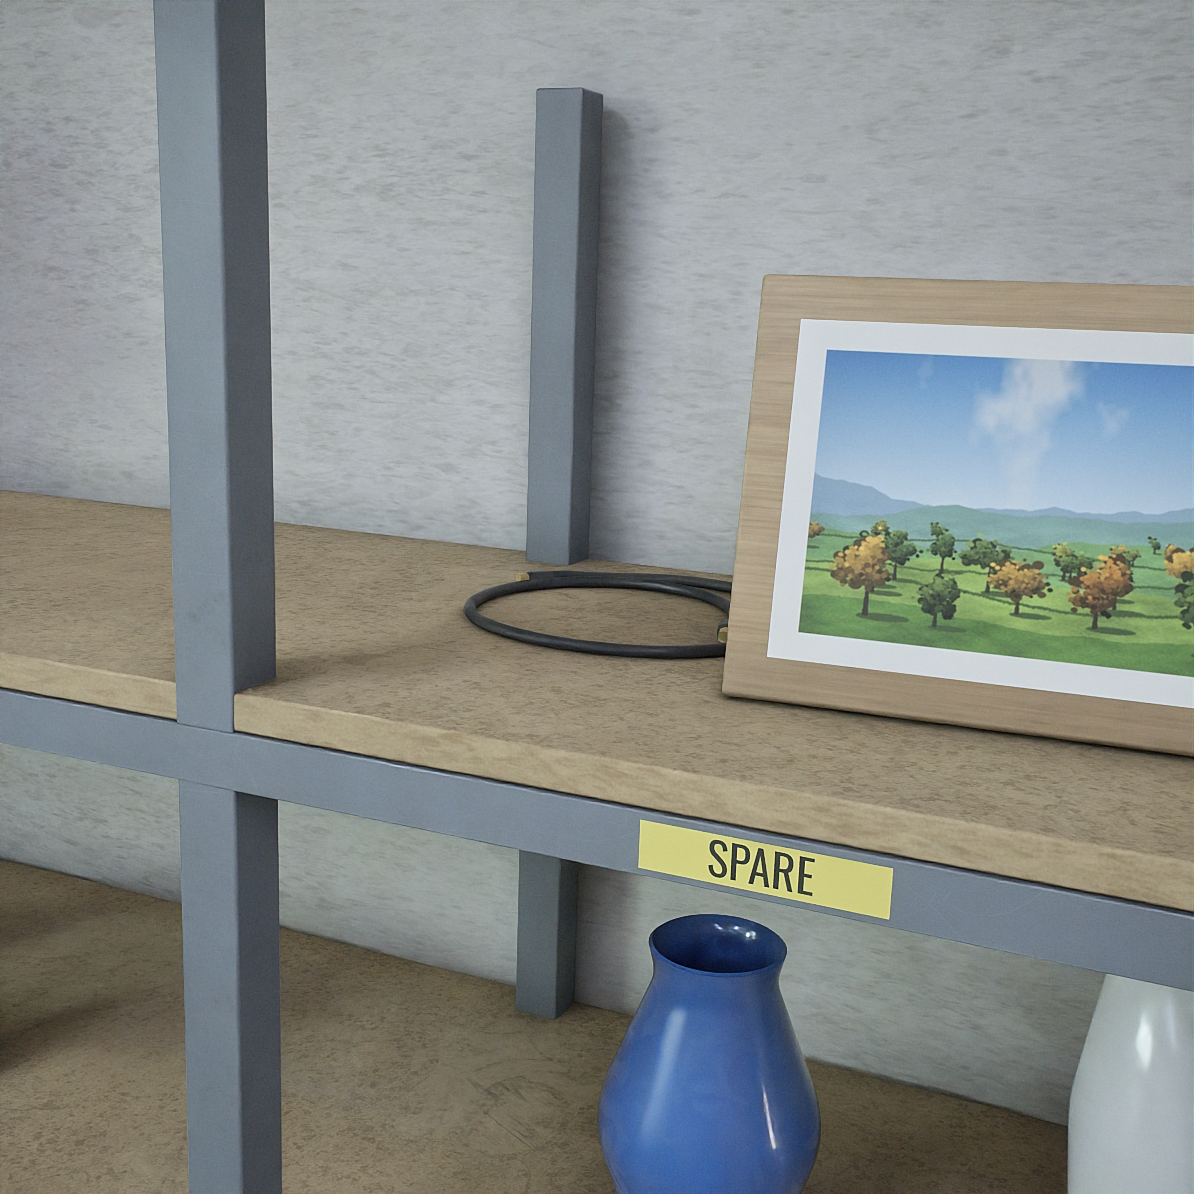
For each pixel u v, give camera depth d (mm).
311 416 1180
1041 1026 1021
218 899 735
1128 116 895
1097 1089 730
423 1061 1061
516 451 1109
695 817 620
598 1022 1125
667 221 1027
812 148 976
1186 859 539
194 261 670
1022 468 673
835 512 702
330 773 690
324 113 1124
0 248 1281
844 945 1071
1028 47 911
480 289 1097
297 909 1279
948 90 934
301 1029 1100
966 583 681
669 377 1047
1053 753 658
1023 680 673
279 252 1164
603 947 1157
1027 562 672
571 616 892
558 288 1015
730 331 1022
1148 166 895
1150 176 895
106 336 1251
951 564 684
